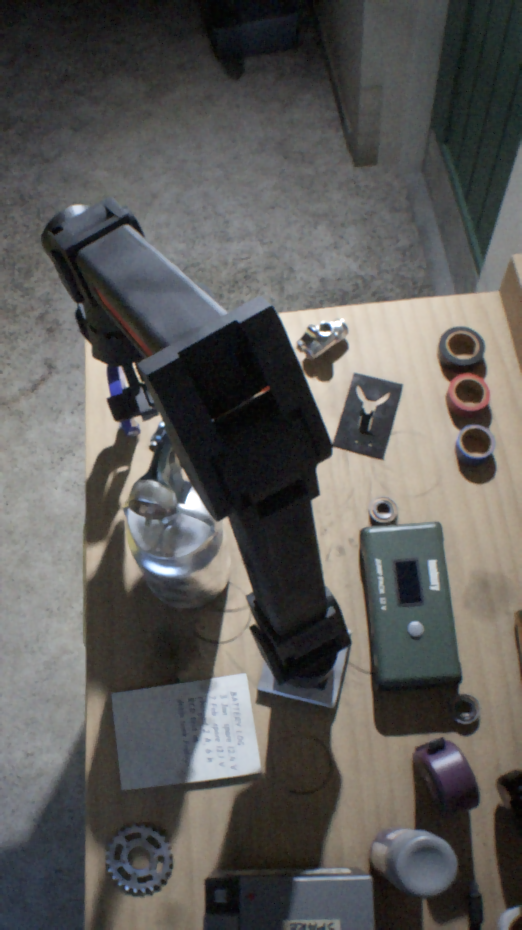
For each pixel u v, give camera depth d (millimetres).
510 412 807
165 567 734
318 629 668
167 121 2116
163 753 799
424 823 709
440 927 674
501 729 714
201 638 832
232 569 846
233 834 759
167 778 790
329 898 623
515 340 818
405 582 754
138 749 808
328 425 864
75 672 1688
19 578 1795
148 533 722
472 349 839
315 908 624
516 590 750
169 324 464
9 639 1755
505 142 1242
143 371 438
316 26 2060
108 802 805
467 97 1397
